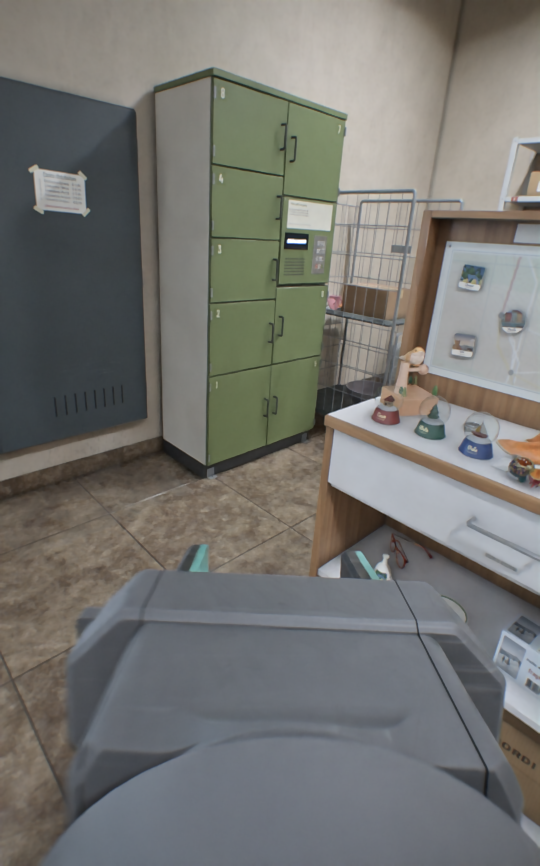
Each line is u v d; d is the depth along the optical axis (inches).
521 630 40.34
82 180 78.17
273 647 4.38
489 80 139.15
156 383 105.75
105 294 86.95
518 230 42.83
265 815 2.04
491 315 46.06
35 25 70.72
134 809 2.28
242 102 78.04
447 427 44.57
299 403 114.05
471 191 149.35
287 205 91.90
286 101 84.13
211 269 84.02
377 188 139.17
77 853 2.27
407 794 2.21
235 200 83.04
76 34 74.71
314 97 112.13
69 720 4.93
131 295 90.62
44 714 50.90
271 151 85.18
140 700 3.66
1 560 73.27
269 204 88.62
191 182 82.63
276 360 103.43
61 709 51.53
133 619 4.71
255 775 2.24
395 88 131.18
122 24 78.83
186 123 80.27
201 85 75.52
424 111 143.57
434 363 51.57
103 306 87.39
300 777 2.22
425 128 146.57
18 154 70.82
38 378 83.13
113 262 86.15
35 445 90.65
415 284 49.14
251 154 82.41
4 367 78.66
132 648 4.32
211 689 3.81
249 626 4.70
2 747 47.48
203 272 85.54
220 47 92.01
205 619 4.72
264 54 99.24
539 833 39.79
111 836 2.21
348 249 138.48
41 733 49.01
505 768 3.23
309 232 98.44
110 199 82.31
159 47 84.08
